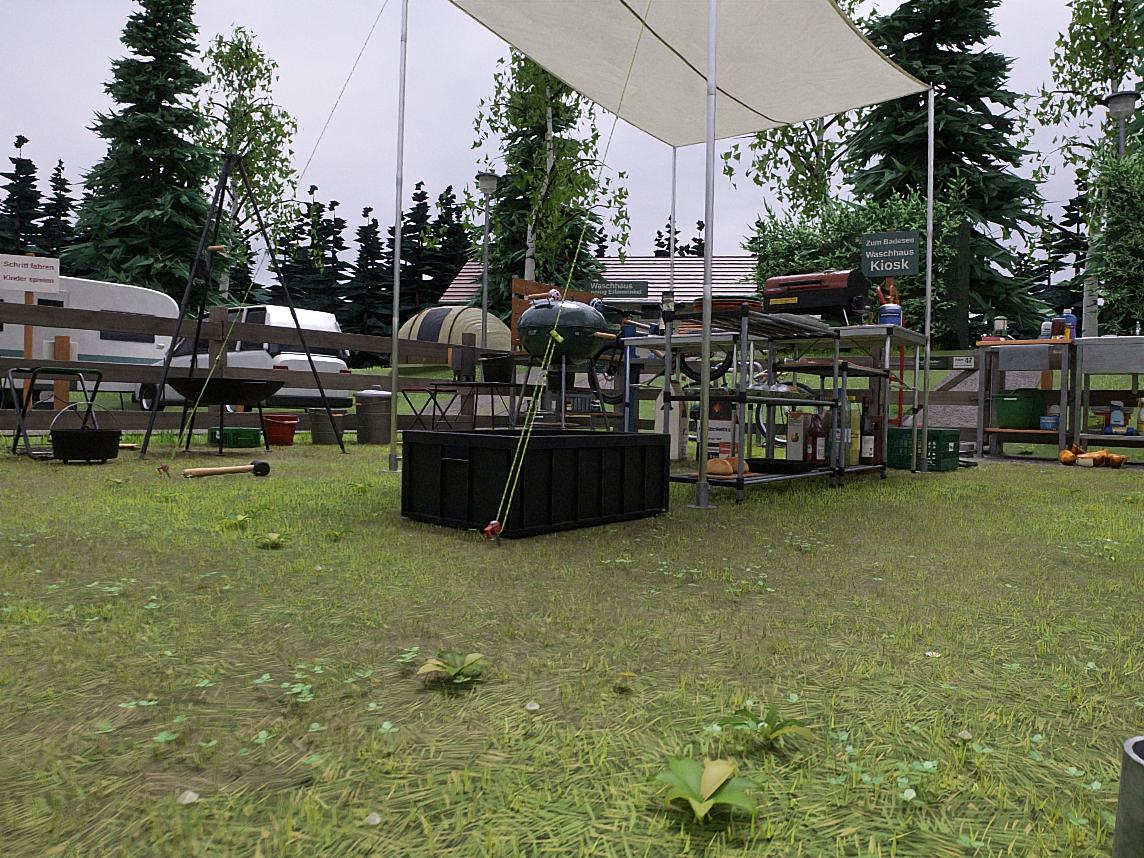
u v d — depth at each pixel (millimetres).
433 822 491
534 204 17556
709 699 720
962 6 12984
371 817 457
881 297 4126
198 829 469
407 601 1047
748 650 874
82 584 1089
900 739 632
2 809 475
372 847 459
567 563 1357
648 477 1970
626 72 3565
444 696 713
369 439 5401
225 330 4944
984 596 1129
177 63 20063
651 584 1205
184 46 19669
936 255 10532
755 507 2238
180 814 485
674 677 780
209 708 662
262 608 999
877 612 1053
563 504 1714
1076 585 1235
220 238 21063
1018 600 1129
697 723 663
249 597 1054
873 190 13593
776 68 3419
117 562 1210
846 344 4037
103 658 778
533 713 634
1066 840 472
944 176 13533
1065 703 711
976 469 4098
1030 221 12666
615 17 3118
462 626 947
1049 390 5725
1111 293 8906
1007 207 12466
